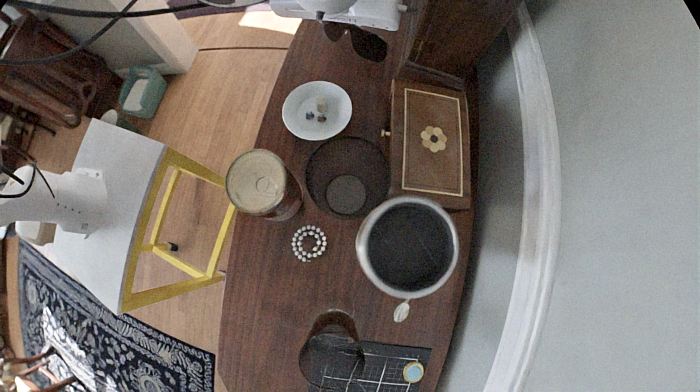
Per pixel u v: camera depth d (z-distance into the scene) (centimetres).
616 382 8.2
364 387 32.4
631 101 10.6
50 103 74.7
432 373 33.1
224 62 122.3
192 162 56.1
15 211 18.0
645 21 6.6
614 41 10.9
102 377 94.9
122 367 97.6
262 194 25.1
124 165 42.9
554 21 19.0
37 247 104.2
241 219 35.5
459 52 29.7
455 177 29.1
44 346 92.5
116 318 101.9
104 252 40.4
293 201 30.8
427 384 32.8
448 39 28.0
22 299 96.0
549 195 21.0
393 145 29.5
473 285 36.2
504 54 33.0
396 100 30.2
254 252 35.0
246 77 120.9
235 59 122.5
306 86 36.2
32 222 58.4
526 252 24.2
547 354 16.9
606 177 14.2
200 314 105.4
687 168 5.9
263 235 35.3
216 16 127.9
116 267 40.1
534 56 23.4
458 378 31.3
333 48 39.4
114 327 101.0
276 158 25.7
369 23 30.2
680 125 6.1
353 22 30.9
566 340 15.2
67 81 70.8
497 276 30.2
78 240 40.4
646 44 7.4
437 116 30.1
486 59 40.1
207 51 123.5
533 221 23.9
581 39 15.3
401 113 30.0
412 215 20.1
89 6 50.9
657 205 8.7
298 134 35.1
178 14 128.6
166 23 86.9
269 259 34.9
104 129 44.0
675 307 5.7
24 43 34.7
